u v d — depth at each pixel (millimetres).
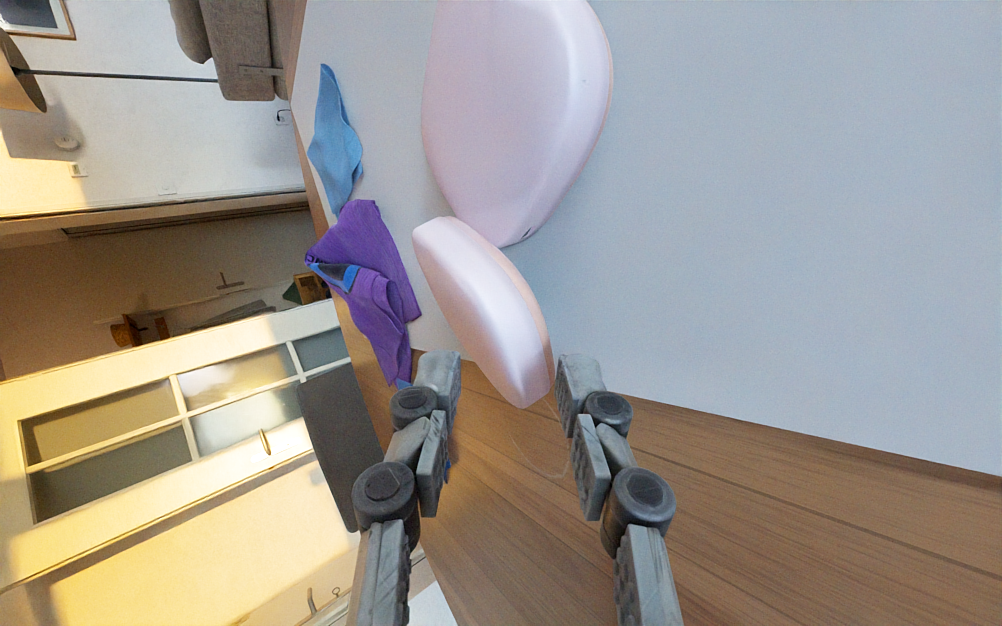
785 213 90
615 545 80
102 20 2406
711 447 127
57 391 1740
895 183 74
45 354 3004
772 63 84
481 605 438
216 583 1835
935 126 68
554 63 98
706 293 112
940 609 90
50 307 3104
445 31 128
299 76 395
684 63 98
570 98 100
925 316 76
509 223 138
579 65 97
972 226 68
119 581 1692
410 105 222
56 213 2002
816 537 108
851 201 80
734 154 95
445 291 151
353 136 308
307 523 2076
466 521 387
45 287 3129
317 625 1390
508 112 115
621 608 68
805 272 90
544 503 237
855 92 75
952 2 63
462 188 152
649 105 109
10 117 2035
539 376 148
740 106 91
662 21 100
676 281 118
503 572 340
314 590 1706
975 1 61
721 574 140
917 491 87
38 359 2977
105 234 3386
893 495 91
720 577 141
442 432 93
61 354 3047
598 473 81
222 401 1978
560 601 260
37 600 1571
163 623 1714
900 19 68
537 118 107
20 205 1940
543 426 211
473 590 448
